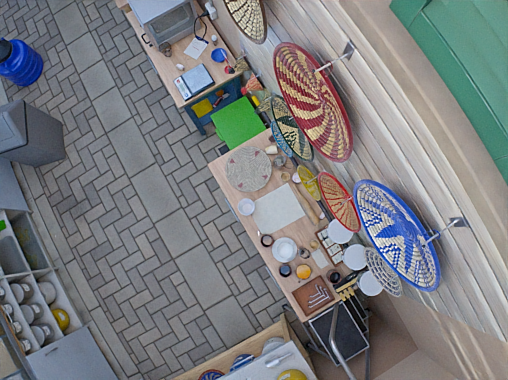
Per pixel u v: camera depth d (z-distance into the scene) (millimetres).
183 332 2880
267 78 1741
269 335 2679
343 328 2182
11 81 3027
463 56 461
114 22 3240
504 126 453
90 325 2887
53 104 3143
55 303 2795
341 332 2179
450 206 769
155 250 2968
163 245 2973
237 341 2867
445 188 751
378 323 2647
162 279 2941
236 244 2968
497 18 368
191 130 3091
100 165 3062
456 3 418
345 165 1364
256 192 2164
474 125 509
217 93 2822
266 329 2685
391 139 879
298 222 2140
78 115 3126
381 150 974
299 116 1269
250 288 2924
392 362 1975
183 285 2930
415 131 747
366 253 1508
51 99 3153
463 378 1373
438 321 1334
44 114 2802
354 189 1118
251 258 2953
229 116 2551
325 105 1115
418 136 746
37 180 3052
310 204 2152
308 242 2124
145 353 2857
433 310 1328
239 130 2537
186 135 3088
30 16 3277
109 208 3014
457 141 514
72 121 3118
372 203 1115
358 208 1191
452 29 457
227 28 2017
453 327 1198
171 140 3082
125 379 2826
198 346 2866
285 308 2868
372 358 2172
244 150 2156
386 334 2383
